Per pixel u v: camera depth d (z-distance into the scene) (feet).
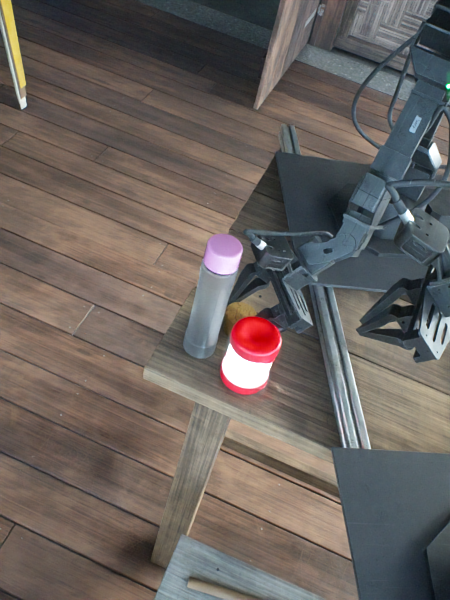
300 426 2.985
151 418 5.727
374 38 11.682
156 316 6.544
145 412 5.734
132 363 6.076
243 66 10.737
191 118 9.286
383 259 3.768
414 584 2.442
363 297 3.687
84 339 6.160
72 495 5.078
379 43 11.716
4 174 7.610
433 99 2.795
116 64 9.930
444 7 2.799
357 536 2.531
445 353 3.507
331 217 3.951
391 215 3.739
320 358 3.300
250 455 5.154
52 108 8.750
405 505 2.669
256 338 2.923
